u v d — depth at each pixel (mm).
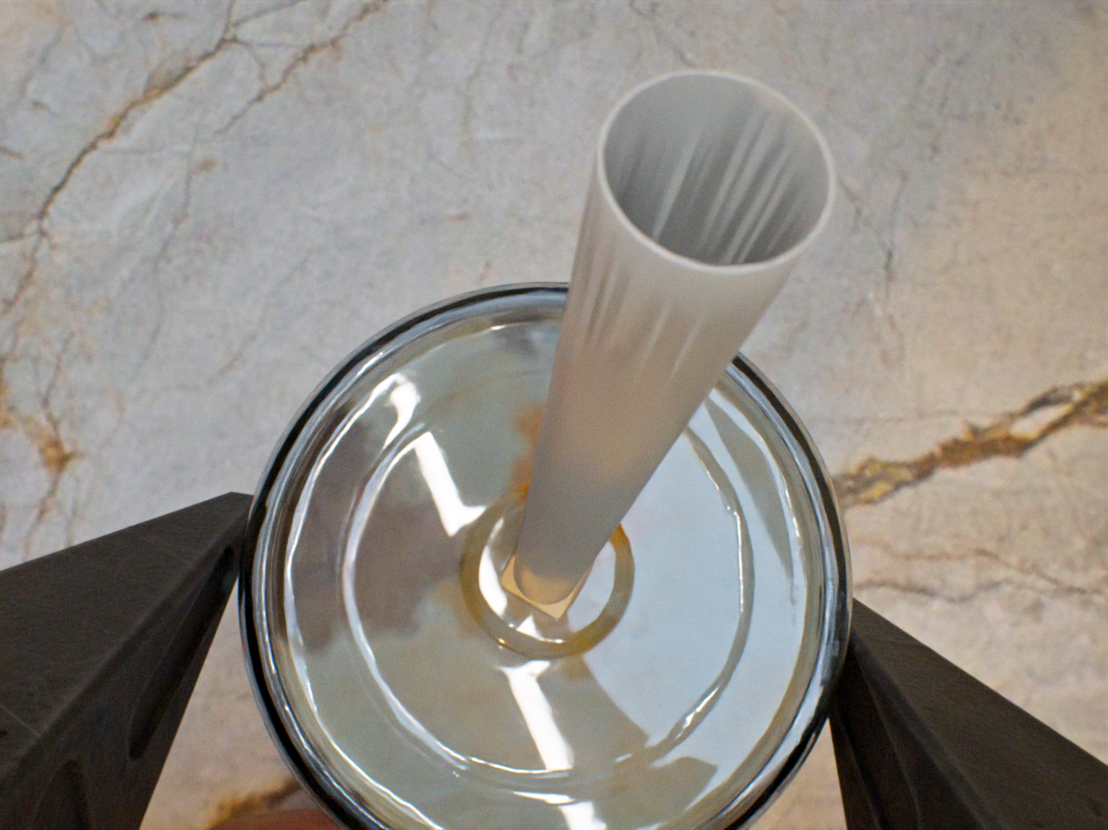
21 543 180
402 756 89
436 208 197
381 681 91
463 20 208
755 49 207
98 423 186
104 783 67
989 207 199
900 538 182
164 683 80
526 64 206
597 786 89
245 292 192
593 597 92
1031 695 175
